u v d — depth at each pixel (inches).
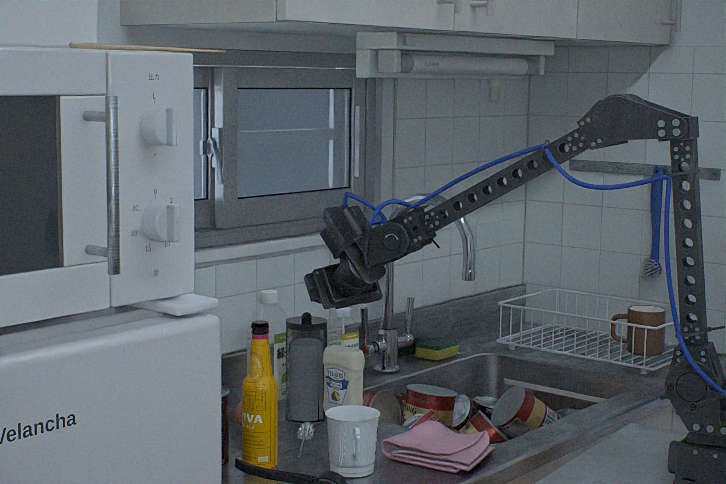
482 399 94.48
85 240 46.40
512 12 82.71
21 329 46.47
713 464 64.87
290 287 88.69
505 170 69.63
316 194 91.50
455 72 84.24
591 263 109.57
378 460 72.90
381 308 97.60
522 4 83.60
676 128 64.05
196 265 81.32
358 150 94.20
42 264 45.34
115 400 46.61
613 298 106.65
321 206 92.09
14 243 44.28
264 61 85.35
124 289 48.17
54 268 45.52
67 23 49.88
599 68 107.05
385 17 71.90
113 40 73.93
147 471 48.29
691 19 101.26
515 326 112.67
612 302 108.58
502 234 110.82
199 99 83.31
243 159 85.44
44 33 49.02
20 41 48.13
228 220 84.39
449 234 104.11
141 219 48.41
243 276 84.69
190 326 49.42
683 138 64.26
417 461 72.11
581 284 110.46
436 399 83.72
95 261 46.91
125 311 50.24
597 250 109.06
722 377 66.82
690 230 65.39
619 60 105.71
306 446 75.44
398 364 97.20
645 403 86.90
